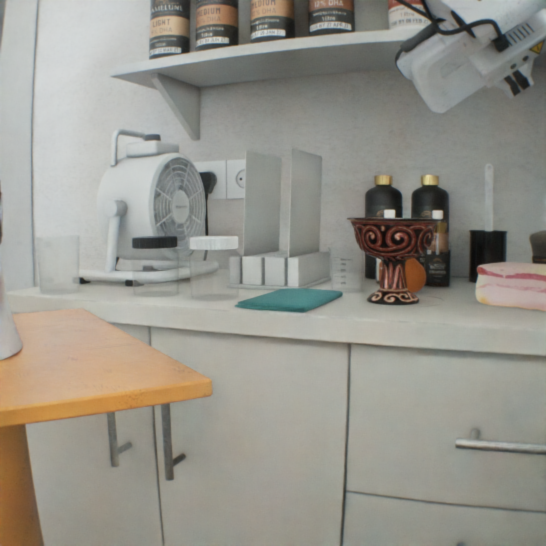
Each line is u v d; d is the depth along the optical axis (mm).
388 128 1091
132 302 786
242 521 774
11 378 366
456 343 612
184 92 1183
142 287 947
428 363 647
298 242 925
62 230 1448
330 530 721
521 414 608
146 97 1302
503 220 1024
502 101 994
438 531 662
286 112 1171
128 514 859
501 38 426
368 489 693
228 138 1230
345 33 904
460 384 634
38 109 1443
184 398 366
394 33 871
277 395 729
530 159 988
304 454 723
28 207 1460
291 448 730
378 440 681
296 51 957
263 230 986
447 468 650
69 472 900
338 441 702
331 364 695
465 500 644
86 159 1392
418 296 818
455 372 635
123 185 976
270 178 995
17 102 1386
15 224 1421
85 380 367
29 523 444
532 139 981
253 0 1018
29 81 1416
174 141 1285
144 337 801
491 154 1017
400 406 666
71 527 919
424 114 1059
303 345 707
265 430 742
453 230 1065
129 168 992
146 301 794
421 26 912
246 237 927
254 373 738
